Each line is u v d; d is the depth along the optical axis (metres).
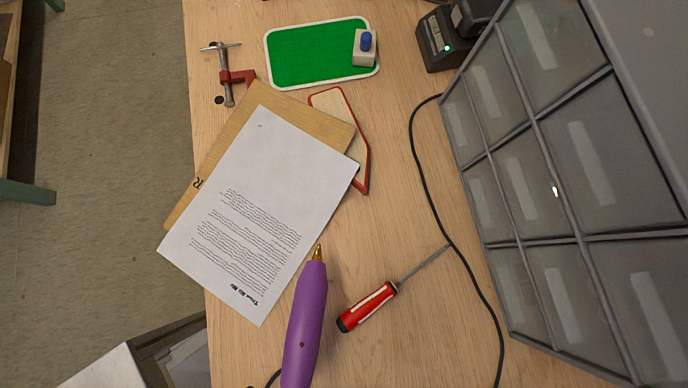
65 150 1.478
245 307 0.456
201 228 0.483
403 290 0.464
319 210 0.485
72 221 1.389
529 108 0.322
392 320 0.453
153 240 1.367
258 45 0.576
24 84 1.571
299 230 0.482
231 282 0.464
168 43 1.635
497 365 0.437
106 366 0.478
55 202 1.407
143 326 1.276
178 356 1.112
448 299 0.460
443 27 0.521
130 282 1.321
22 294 1.309
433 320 0.453
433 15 0.535
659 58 0.222
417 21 0.590
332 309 0.457
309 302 0.358
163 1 1.706
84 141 1.490
